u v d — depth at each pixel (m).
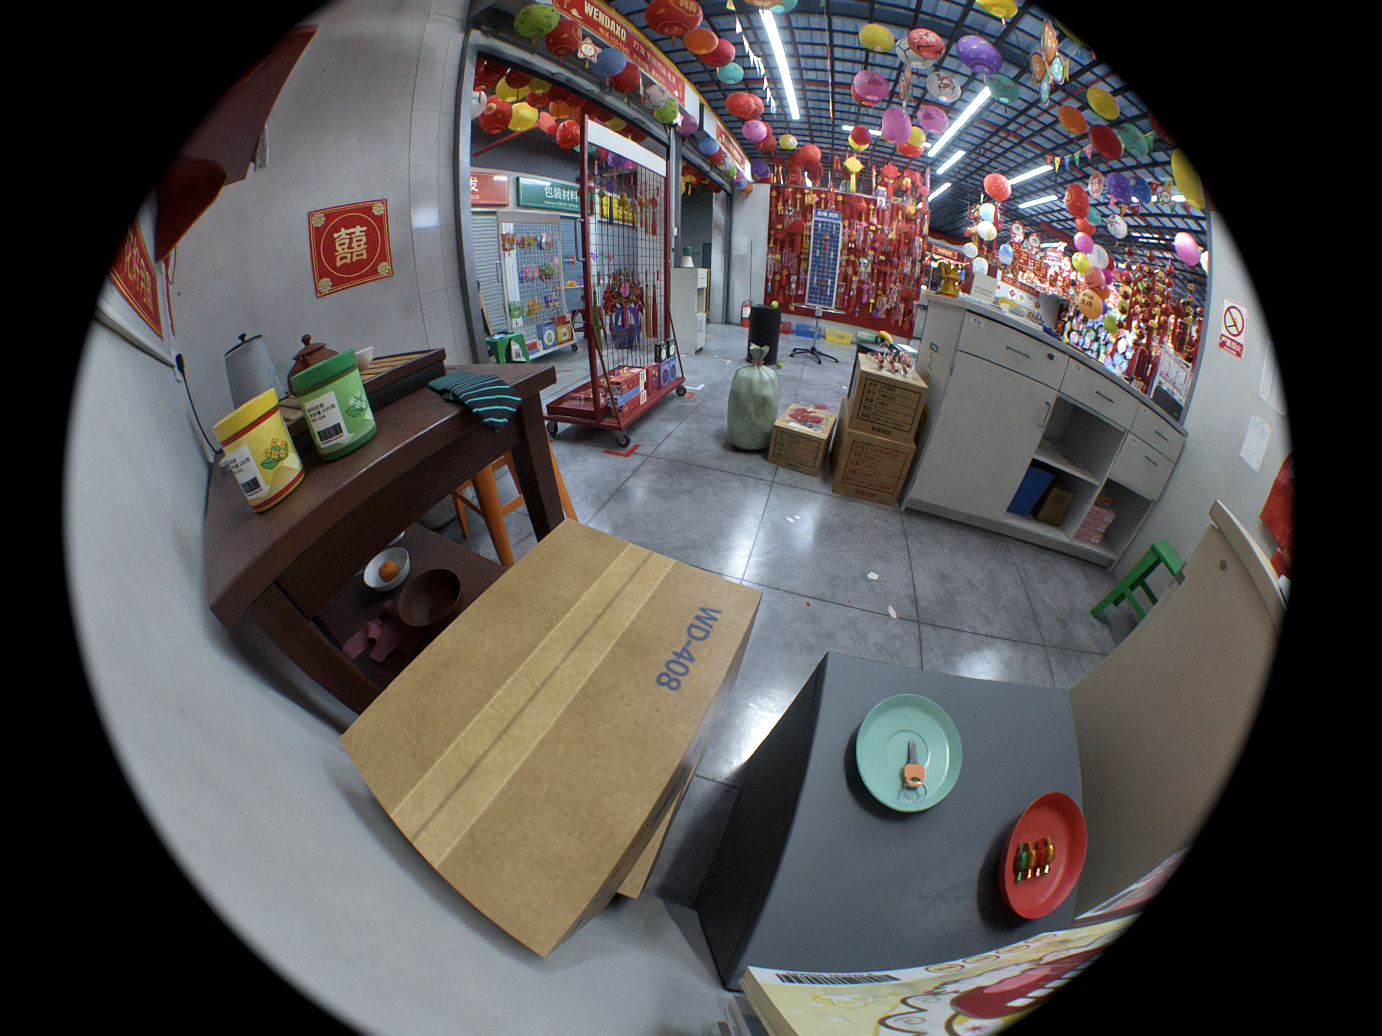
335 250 0.606
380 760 0.149
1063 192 1.438
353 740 0.153
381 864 0.086
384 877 0.076
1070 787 0.136
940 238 6.009
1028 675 0.678
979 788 0.190
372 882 0.063
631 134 1.972
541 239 2.815
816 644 0.886
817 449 1.494
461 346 1.338
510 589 0.292
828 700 0.303
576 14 0.470
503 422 0.357
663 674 0.235
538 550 0.334
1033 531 1.109
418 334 1.103
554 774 0.172
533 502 0.554
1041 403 0.836
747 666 0.844
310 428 0.225
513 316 2.842
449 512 1.235
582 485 1.496
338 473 0.232
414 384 0.408
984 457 1.066
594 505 1.383
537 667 0.234
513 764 0.173
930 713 0.262
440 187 0.852
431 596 0.698
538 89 0.991
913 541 1.212
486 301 5.243
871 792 0.206
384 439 0.283
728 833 0.459
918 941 0.083
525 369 0.445
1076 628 0.753
